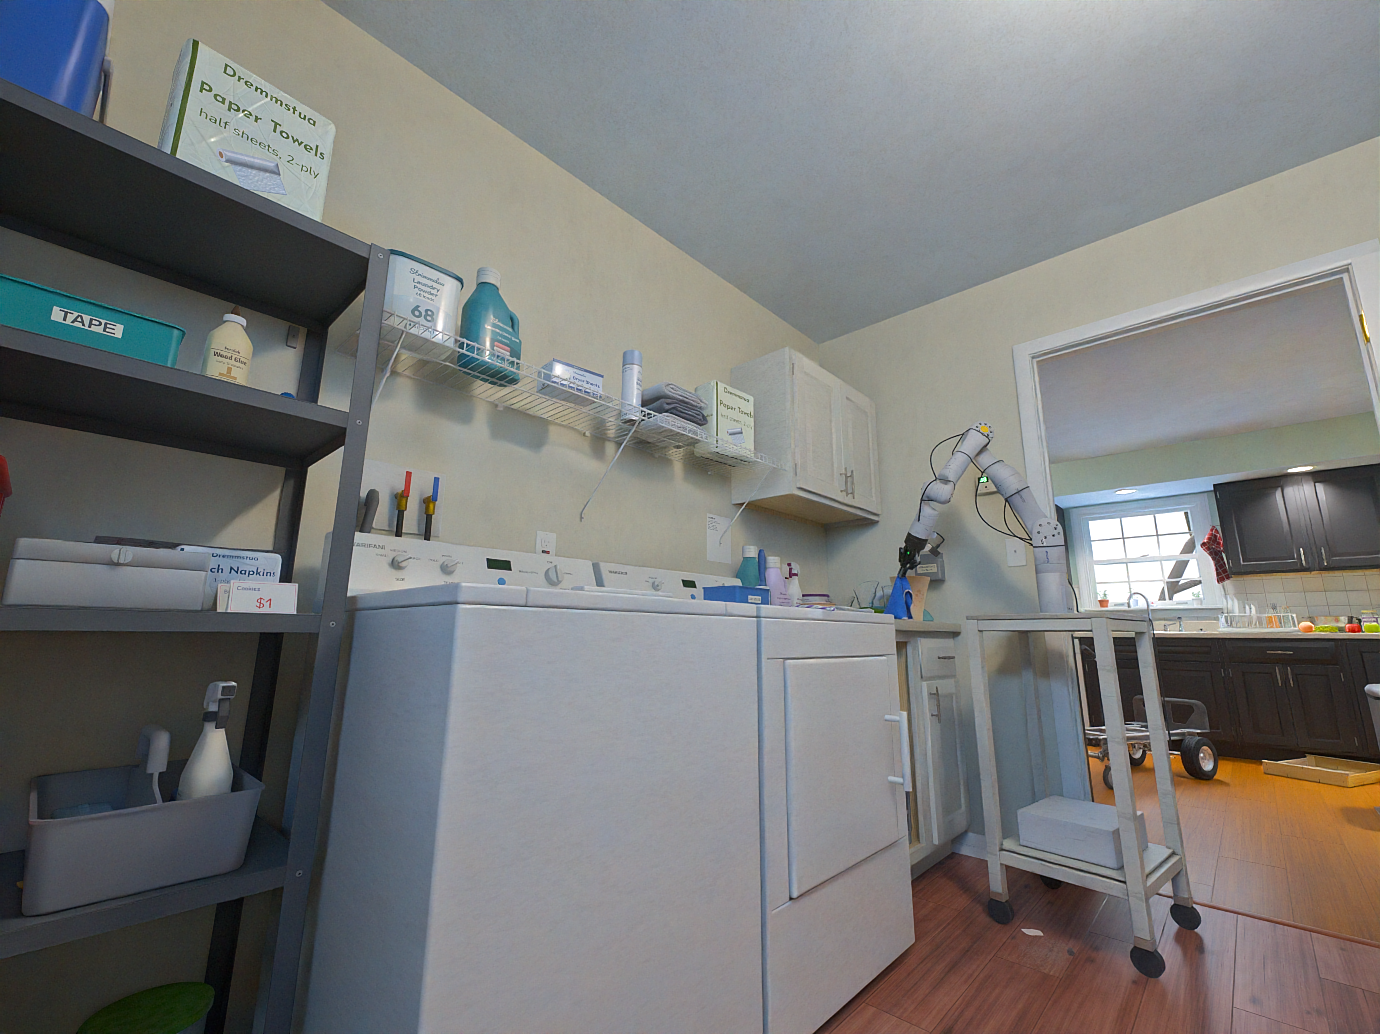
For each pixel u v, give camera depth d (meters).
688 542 2.270
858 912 1.438
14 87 0.810
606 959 0.905
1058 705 2.238
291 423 1.117
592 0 1.514
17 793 0.983
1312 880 2.165
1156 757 1.885
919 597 2.300
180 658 1.152
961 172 2.060
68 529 1.066
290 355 1.361
